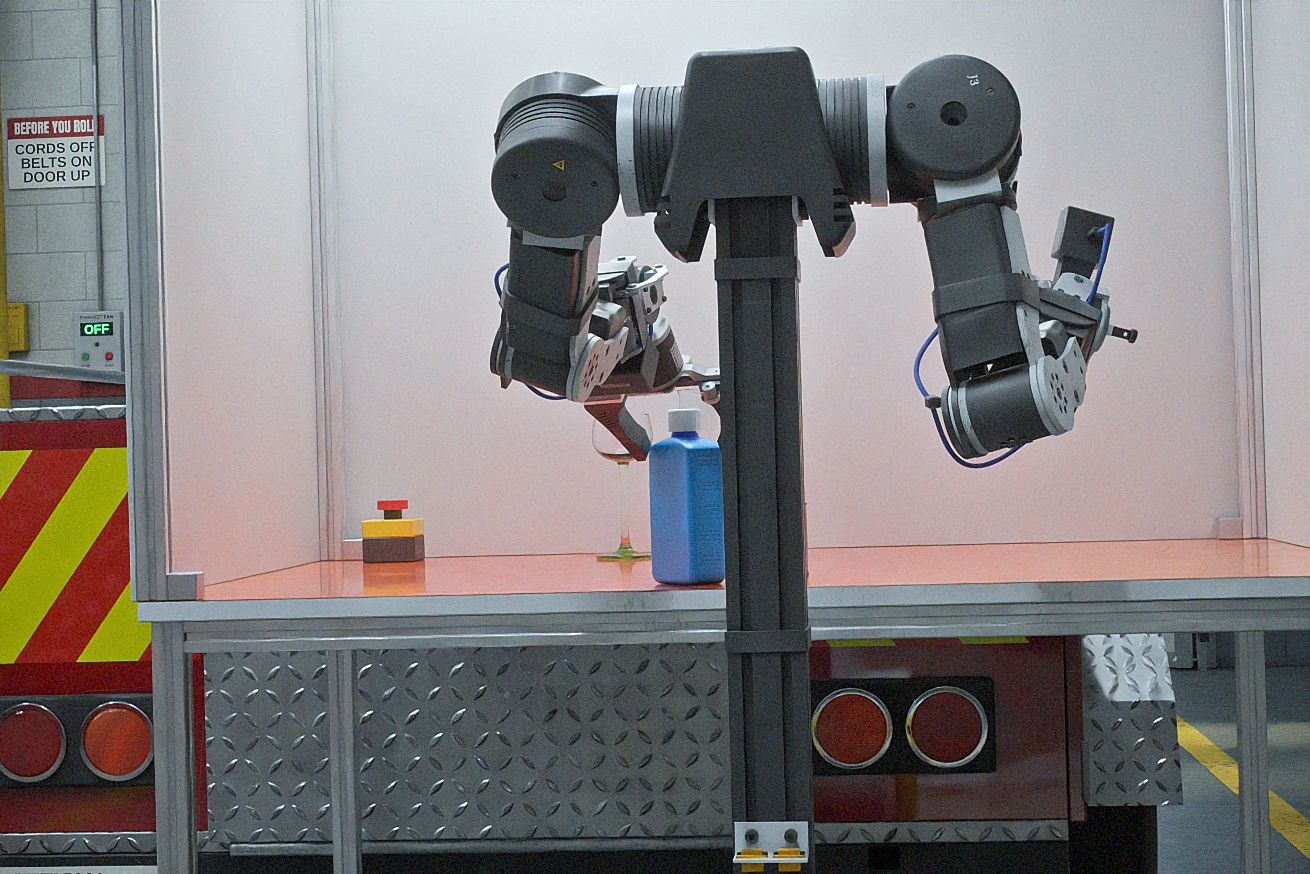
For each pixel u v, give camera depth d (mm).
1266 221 2774
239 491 2559
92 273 9288
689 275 2925
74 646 3130
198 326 2415
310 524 2890
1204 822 5361
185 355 2365
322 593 2230
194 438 2389
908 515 2898
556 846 3034
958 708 3009
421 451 2955
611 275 2003
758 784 1702
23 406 9309
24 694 3137
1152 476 2871
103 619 3127
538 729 3034
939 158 1665
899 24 2903
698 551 2184
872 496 2902
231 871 3110
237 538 2545
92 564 3129
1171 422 2869
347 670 2919
